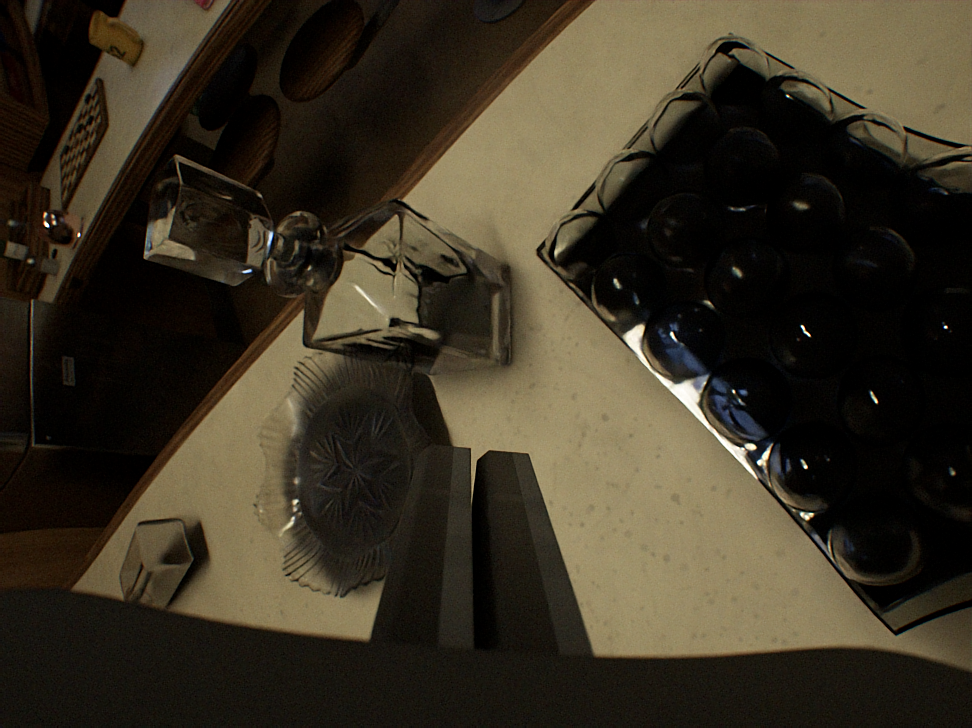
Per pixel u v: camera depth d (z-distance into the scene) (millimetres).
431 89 1674
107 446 999
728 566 331
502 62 1523
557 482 407
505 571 55
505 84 504
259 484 616
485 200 494
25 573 1031
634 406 383
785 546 314
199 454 702
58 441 915
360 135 1840
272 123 1340
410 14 1811
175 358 1281
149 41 1226
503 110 500
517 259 463
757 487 330
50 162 1632
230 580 622
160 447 1100
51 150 1825
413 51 1760
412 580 52
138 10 1330
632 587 363
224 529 643
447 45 1670
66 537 1123
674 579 348
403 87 1754
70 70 2217
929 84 304
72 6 1928
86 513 1124
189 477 709
